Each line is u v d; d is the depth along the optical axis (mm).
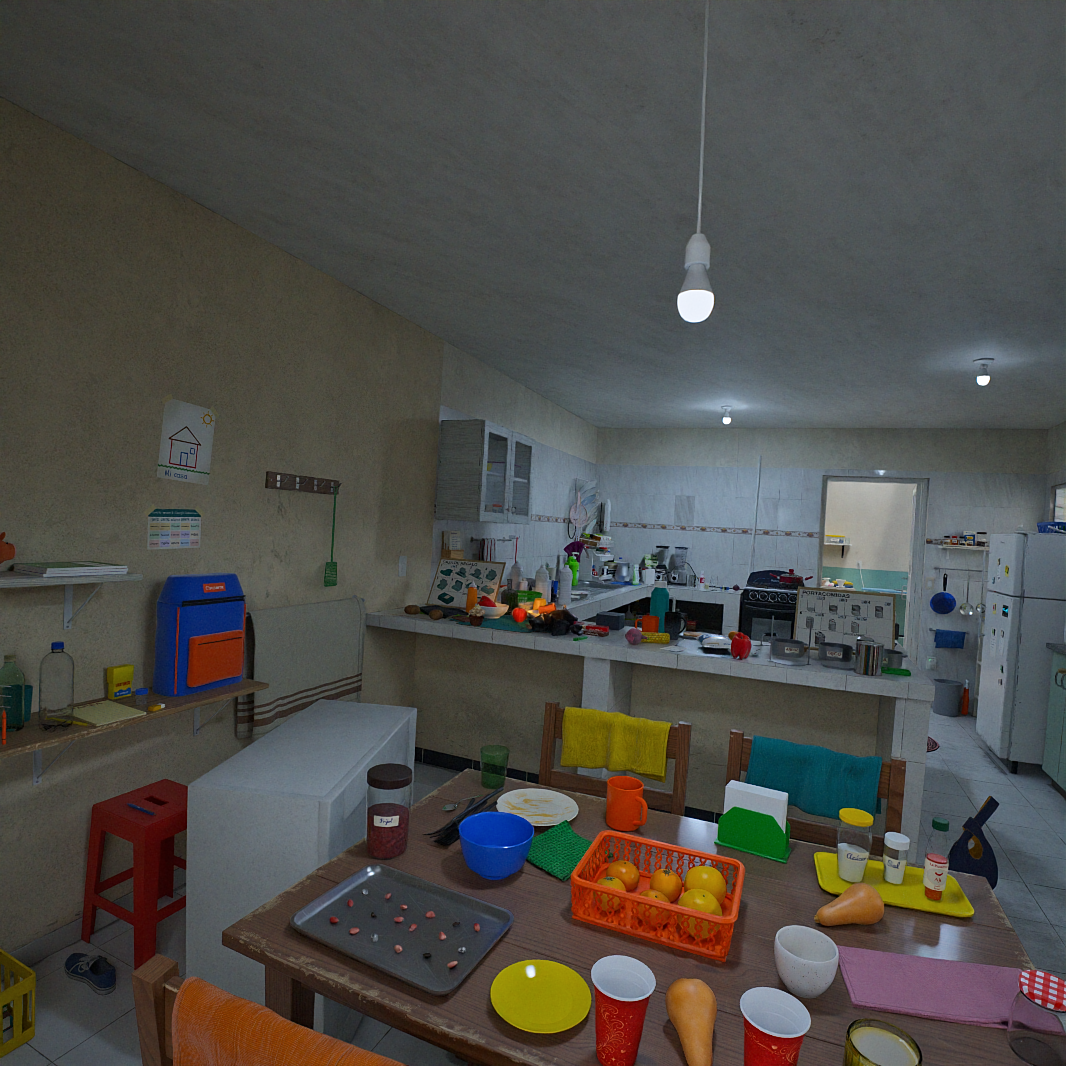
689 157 1751
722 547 6144
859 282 2516
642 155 1758
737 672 2478
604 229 2225
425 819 1360
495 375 4374
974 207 1873
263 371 2486
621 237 2279
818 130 1582
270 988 954
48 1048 1460
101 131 1727
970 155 1618
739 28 1267
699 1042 734
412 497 3520
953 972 908
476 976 880
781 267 2436
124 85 1525
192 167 1920
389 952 914
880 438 5605
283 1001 944
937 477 5420
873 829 2546
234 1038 591
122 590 1994
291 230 2353
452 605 3499
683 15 1245
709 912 975
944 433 5402
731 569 6107
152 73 1481
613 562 6246
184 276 2129
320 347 2776
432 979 863
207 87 1534
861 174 1761
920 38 1241
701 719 2995
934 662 5384
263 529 2537
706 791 2979
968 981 888
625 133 1661
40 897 1775
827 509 8413
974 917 1063
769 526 5975
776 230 2141
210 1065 609
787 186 1860
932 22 1196
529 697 3348
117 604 1981
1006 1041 774
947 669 5364
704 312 1042
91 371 1859
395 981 859
